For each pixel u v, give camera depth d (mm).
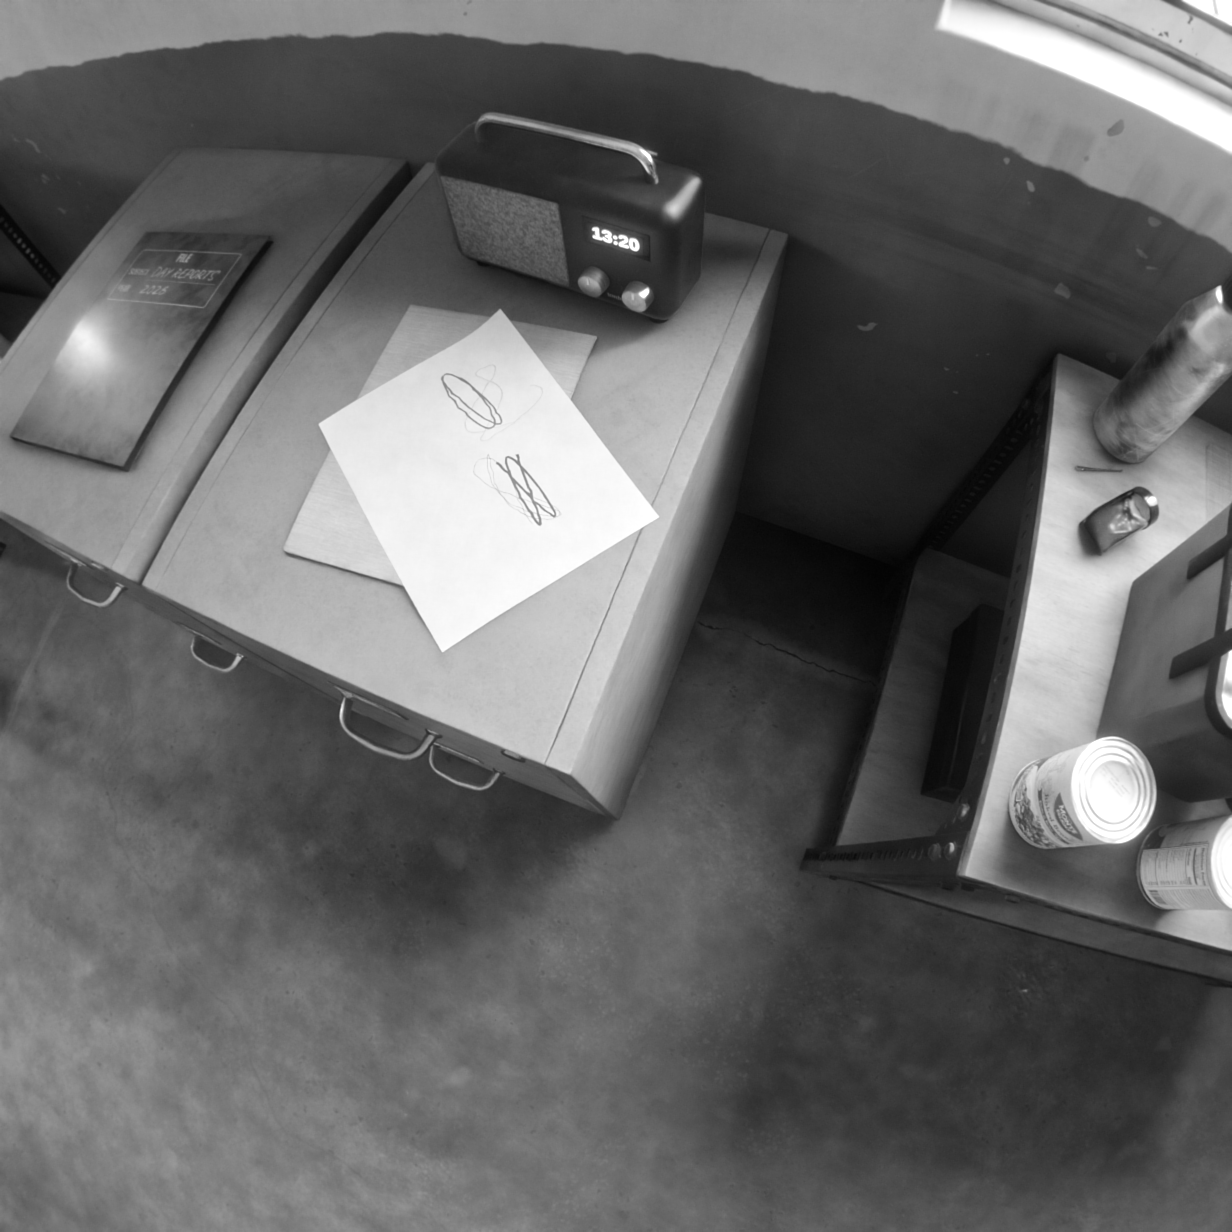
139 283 744
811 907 1179
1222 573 438
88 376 697
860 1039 1100
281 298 731
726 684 1308
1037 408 707
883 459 1077
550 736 570
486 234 656
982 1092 1055
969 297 727
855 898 1181
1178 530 623
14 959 1117
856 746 1267
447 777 1062
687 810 1237
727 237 741
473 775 1261
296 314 743
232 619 606
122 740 1280
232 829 1226
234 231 778
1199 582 469
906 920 1166
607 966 1153
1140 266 582
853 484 1173
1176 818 533
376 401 672
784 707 1293
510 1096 1077
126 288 743
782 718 1286
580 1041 1110
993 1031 1092
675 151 692
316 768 1265
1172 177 480
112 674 1326
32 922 1147
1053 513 629
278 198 795
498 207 612
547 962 1155
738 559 1385
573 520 629
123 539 636
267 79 713
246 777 1258
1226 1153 957
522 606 605
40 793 1239
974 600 1141
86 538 638
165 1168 995
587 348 687
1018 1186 986
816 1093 1072
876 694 1123
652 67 598
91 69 716
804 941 1160
